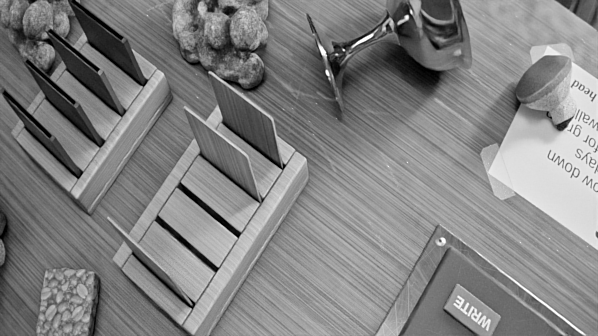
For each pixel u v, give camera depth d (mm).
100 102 520
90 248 516
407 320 454
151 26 579
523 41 547
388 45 554
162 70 563
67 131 515
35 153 511
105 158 506
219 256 473
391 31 502
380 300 487
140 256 454
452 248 467
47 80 486
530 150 514
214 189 489
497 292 453
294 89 547
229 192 488
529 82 498
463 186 510
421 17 474
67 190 498
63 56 509
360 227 506
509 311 448
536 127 520
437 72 543
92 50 537
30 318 500
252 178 454
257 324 488
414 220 504
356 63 551
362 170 520
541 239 492
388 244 500
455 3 465
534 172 508
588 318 469
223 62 542
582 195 499
